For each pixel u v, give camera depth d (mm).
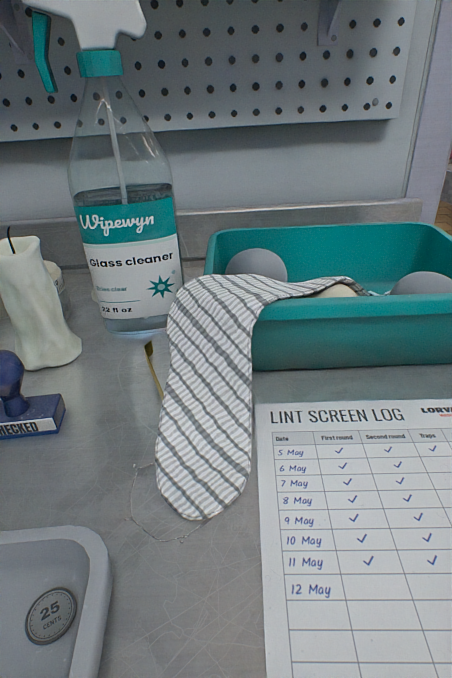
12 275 308
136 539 223
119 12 272
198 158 484
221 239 429
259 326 309
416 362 332
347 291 327
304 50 408
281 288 316
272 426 288
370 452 264
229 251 441
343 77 422
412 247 435
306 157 487
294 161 489
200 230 508
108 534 226
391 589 194
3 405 285
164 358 367
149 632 185
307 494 240
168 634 184
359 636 178
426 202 518
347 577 199
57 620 186
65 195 504
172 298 386
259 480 251
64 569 205
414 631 178
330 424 287
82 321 430
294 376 336
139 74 415
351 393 315
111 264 356
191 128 446
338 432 280
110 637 184
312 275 455
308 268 451
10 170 485
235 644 179
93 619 171
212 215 498
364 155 487
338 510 231
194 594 198
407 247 437
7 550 203
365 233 430
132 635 184
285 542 216
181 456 261
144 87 422
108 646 181
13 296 320
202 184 502
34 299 325
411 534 216
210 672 171
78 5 267
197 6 385
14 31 381
